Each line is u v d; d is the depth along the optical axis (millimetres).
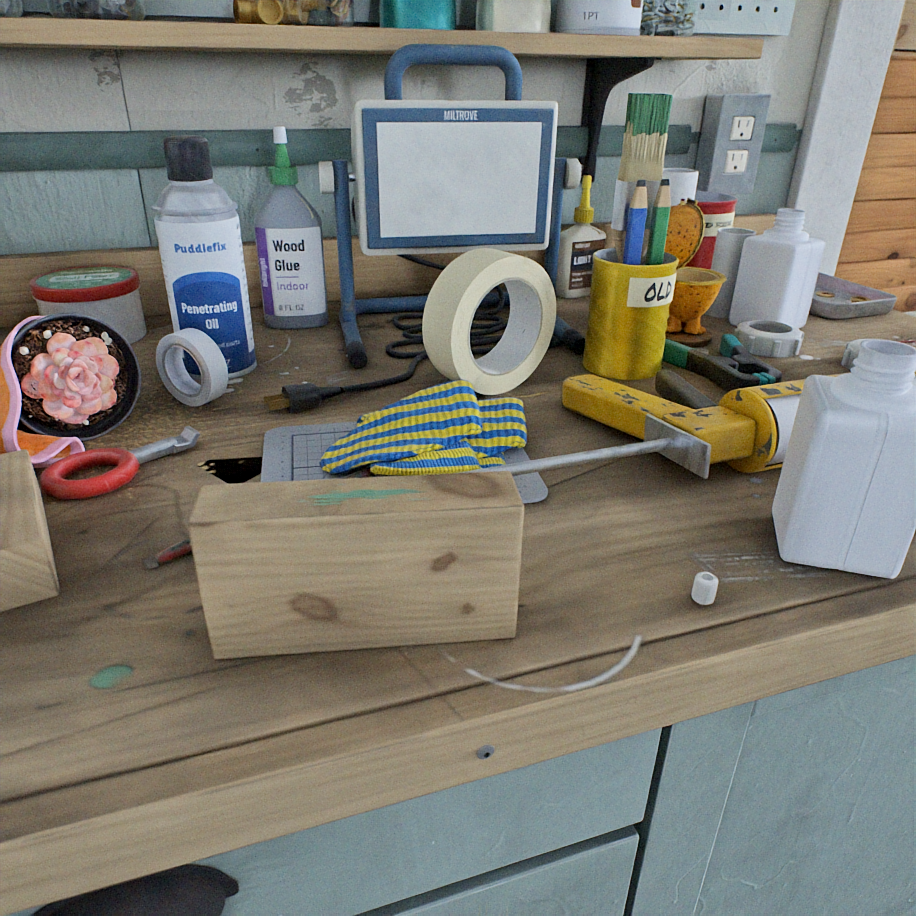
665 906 538
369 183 643
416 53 622
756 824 538
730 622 359
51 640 340
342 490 317
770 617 359
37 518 367
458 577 322
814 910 646
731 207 834
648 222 607
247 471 484
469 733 303
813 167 969
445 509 305
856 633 363
